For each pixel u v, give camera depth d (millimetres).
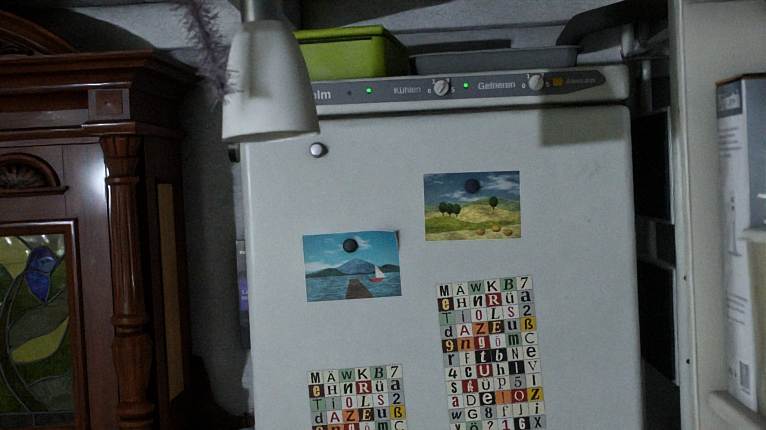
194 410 2292
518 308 1614
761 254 938
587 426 1617
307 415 1635
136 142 1933
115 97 1899
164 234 2142
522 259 1613
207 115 2289
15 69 1866
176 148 2248
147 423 1945
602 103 1662
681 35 1031
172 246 2203
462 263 1617
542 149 1606
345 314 1627
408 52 2226
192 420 2273
